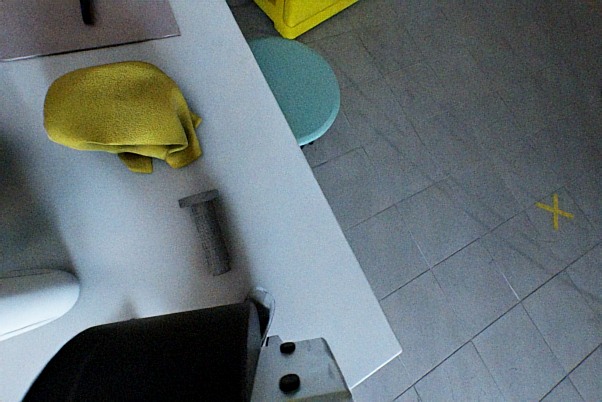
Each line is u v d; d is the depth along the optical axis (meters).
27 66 0.266
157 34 0.299
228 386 0.066
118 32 0.291
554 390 1.039
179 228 0.250
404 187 1.165
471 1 1.593
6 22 0.272
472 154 1.282
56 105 0.215
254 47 0.678
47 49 0.271
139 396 0.065
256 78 0.310
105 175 0.251
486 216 1.200
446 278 1.084
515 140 1.355
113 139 0.227
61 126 0.212
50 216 0.234
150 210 0.249
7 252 0.222
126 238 0.239
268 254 0.258
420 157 1.224
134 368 0.069
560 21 1.687
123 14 0.298
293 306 0.249
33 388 0.066
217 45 0.312
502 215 1.217
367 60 1.326
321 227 0.274
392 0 1.476
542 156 1.358
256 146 0.286
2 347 0.206
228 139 0.283
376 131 1.221
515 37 1.573
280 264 0.257
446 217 1.162
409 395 0.940
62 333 0.213
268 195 0.274
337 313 0.254
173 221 0.250
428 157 1.232
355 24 1.378
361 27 1.380
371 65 1.322
